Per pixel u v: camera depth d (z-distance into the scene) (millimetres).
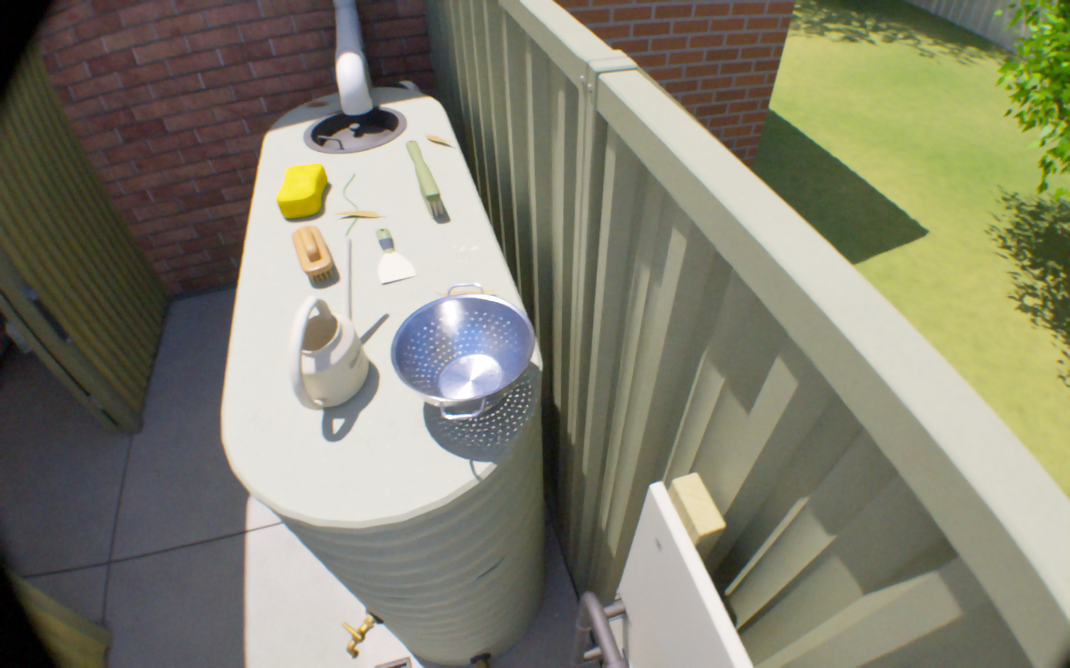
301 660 1703
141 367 2437
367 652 1666
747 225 418
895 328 339
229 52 2174
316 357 860
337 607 1834
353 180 1454
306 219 1325
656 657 771
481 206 1377
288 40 2228
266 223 1314
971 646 309
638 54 2817
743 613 648
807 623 507
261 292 1135
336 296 1128
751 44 2972
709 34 2853
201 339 2726
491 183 1710
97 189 2291
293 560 1946
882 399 318
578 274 904
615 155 657
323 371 864
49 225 1882
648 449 826
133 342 2409
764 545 565
